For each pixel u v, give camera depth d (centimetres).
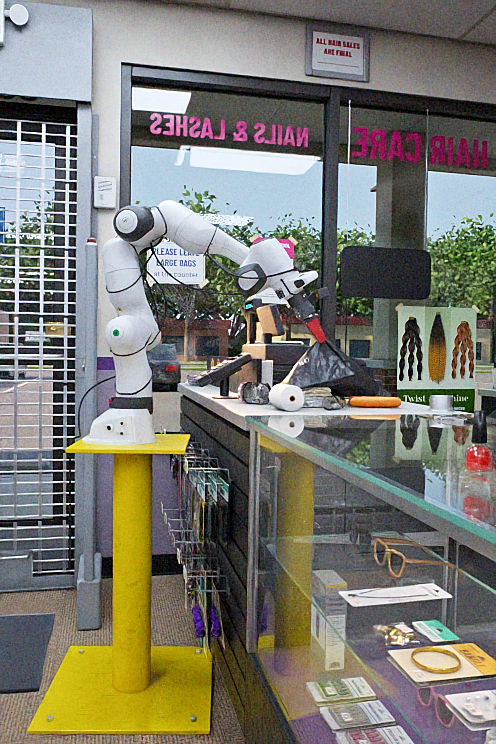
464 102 328.2
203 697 192.2
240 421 157.3
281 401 163.0
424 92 320.4
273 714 129.3
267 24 301.9
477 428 74.4
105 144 288.2
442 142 333.2
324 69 308.1
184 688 197.2
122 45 288.0
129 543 192.0
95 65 285.9
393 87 316.7
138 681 194.5
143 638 195.0
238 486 165.8
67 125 281.1
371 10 296.6
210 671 208.1
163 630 241.1
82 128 274.3
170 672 207.0
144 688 196.0
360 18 304.0
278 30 303.1
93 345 235.4
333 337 317.5
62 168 281.1
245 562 156.8
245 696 155.3
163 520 300.7
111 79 287.6
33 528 277.9
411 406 186.4
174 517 301.8
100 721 178.5
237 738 173.8
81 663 211.8
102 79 286.8
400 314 331.9
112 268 191.0
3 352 289.2
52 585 280.5
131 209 184.2
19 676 203.5
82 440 196.1
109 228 290.1
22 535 293.9
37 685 198.2
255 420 142.1
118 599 193.7
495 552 56.0
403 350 333.0
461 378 340.9
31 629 238.1
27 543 294.5
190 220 185.9
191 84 300.6
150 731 174.7
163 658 216.4
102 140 287.9
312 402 177.1
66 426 281.4
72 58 268.7
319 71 306.9
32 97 289.1
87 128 274.8
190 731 175.1
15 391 276.2
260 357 223.0
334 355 180.2
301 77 306.5
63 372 295.1
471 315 340.7
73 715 181.2
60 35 267.2
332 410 169.3
